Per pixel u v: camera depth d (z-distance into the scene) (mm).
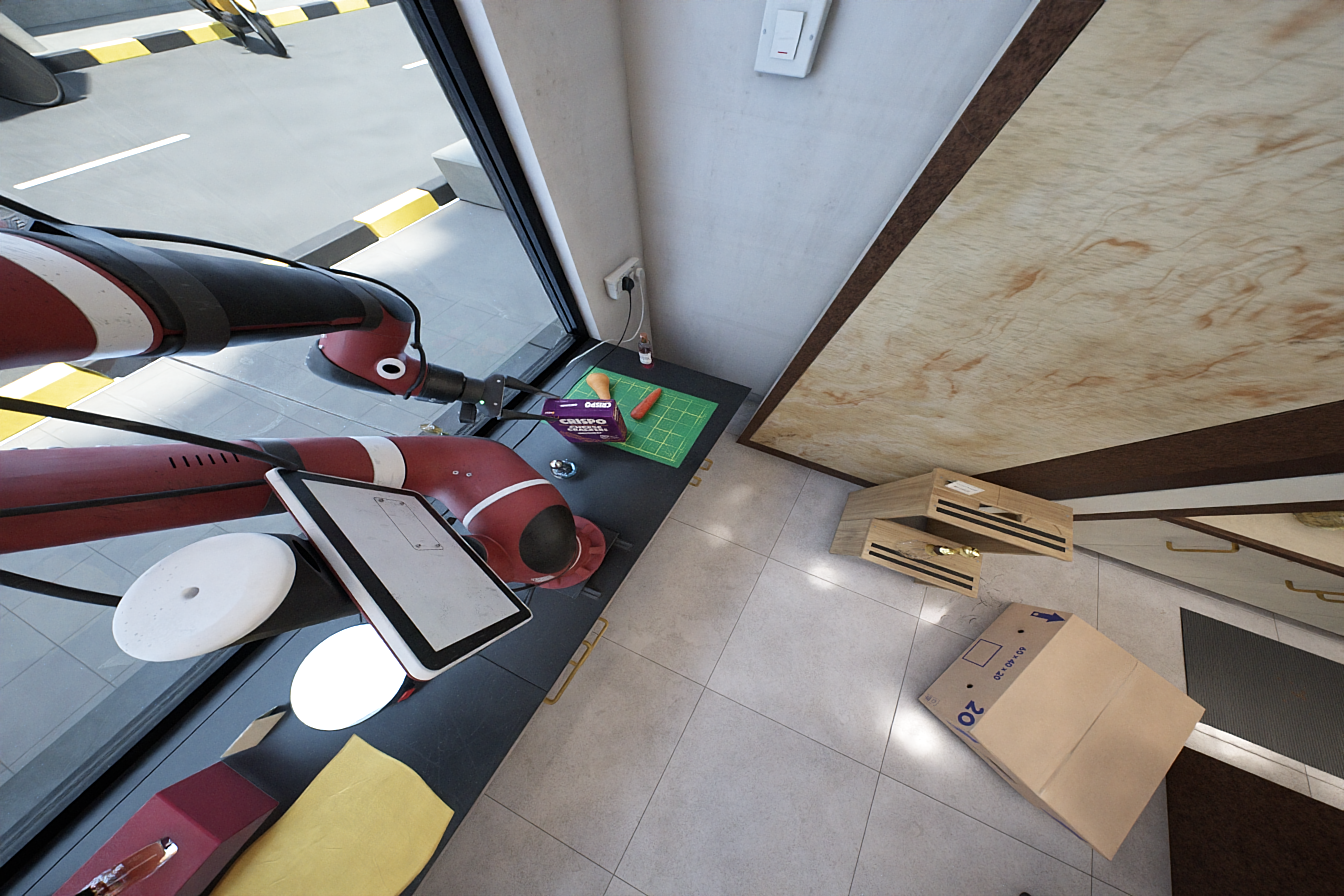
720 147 669
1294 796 799
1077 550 1285
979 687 970
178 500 252
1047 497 934
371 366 453
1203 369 468
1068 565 1258
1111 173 332
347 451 346
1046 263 423
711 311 1133
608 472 855
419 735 602
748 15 496
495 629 276
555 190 626
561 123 564
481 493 418
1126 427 609
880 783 961
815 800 942
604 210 766
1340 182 287
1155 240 365
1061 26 269
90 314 182
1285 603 1028
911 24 448
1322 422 471
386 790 566
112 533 234
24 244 172
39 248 175
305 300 296
